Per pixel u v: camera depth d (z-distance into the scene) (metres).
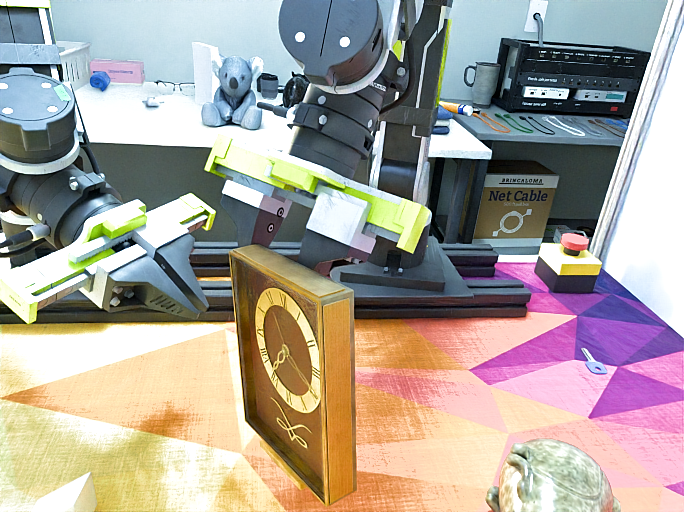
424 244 0.746
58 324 0.673
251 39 2.034
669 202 0.780
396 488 0.493
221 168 0.442
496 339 0.716
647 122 0.818
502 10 2.081
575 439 0.564
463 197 1.633
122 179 2.229
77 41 1.975
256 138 1.466
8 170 0.424
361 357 0.660
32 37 0.483
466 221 1.910
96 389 0.577
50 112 0.389
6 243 0.399
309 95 0.390
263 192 0.415
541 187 2.062
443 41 0.608
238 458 0.509
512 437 0.560
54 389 0.572
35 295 0.368
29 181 0.426
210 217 0.500
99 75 1.816
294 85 1.741
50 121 0.384
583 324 0.765
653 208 0.811
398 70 0.385
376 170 0.689
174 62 2.043
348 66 0.325
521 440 0.557
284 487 0.484
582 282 0.836
